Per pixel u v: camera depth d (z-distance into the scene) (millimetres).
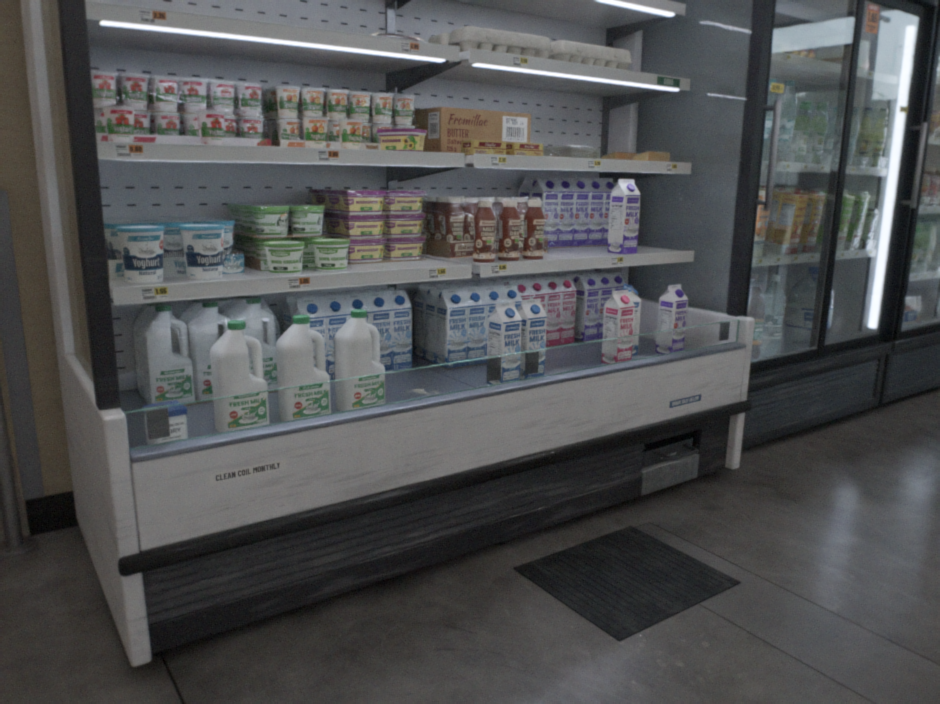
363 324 1785
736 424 2459
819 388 2938
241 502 1499
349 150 1752
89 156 1259
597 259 2231
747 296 2502
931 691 1446
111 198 1869
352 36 1730
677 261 2442
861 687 1460
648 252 2432
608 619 1685
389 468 1690
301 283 1707
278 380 1730
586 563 1933
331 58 1944
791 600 1773
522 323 2089
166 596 1481
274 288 1672
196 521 1452
